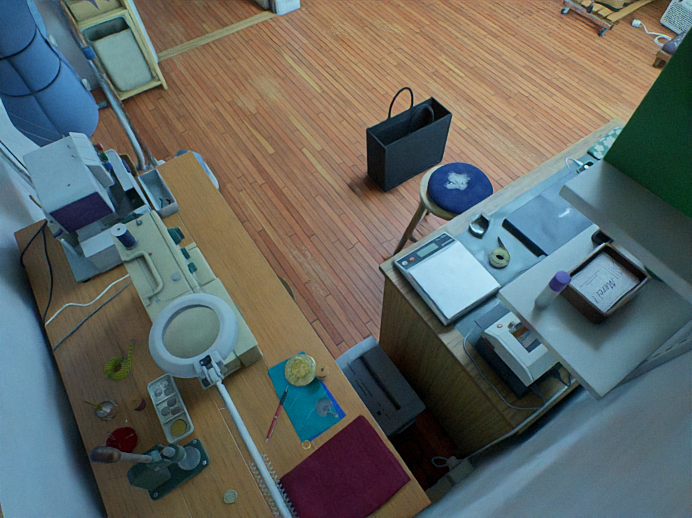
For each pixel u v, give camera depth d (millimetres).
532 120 2603
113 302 1211
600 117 2602
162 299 893
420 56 2947
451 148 2502
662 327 727
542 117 2614
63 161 1120
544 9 3198
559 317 741
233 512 943
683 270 456
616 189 513
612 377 686
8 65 1156
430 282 1172
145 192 1414
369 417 1037
